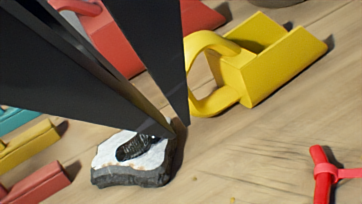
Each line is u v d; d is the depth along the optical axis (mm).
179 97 99
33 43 74
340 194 323
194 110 410
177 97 99
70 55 81
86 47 99
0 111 554
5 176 499
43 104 83
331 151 355
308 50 425
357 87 397
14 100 80
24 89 79
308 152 363
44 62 78
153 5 81
